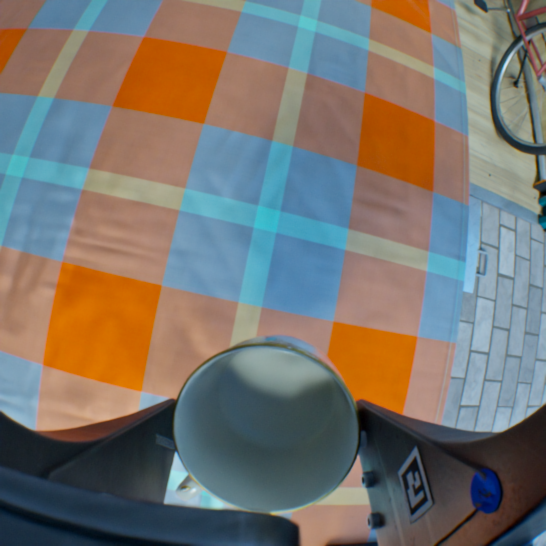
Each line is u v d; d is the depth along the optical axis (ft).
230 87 0.922
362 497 0.857
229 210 0.881
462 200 1.024
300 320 0.882
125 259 0.820
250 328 0.857
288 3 1.000
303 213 0.916
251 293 0.868
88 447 0.221
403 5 1.104
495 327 4.301
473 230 4.324
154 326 0.815
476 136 4.534
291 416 0.579
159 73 0.889
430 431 0.269
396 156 0.993
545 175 4.529
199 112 0.897
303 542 0.811
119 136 0.849
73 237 0.801
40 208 0.790
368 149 0.977
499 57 4.985
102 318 0.794
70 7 0.860
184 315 0.832
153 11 0.909
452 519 0.189
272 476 0.480
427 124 1.035
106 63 0.863
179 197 0.862
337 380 0.394
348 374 0.889
